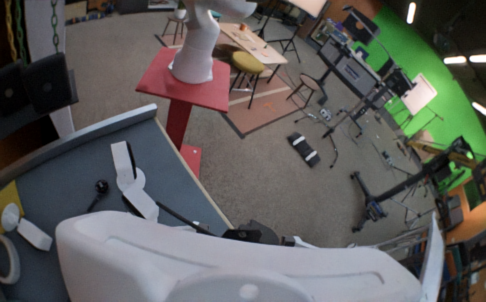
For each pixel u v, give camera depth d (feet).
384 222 6.515
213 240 0.350
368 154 8.936
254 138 6.044
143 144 1.293
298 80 10.011
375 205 5.493
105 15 6.892
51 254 0.606
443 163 3.724
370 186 7.410
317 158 6.495
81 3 5.618
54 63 0.749
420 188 10.851
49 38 1.685
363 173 7.695
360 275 0.244
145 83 1.963
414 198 9.308
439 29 5.975
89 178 0.985
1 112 0.607
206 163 4.863
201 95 2.205
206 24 1.704
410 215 7.934
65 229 0.174
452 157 3.175
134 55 6.068
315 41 18.898
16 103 0.719
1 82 0.489
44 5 1.026
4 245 0.384
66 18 5.586
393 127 14.794
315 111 8.756
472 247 6.792
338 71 13.767
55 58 0.739
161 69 2.198
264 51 7.036
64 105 1.034
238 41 6.678
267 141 6.206
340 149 7.863
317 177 6.236
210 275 0.177
